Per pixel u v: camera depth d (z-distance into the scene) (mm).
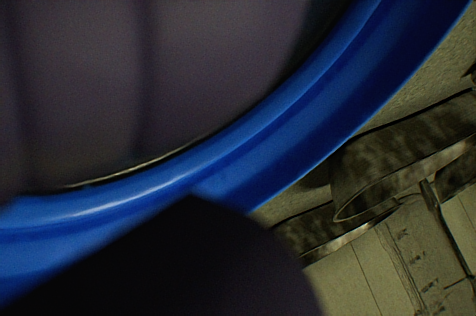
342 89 201
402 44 179
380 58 188
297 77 202
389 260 807
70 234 187
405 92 337
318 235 473
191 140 211
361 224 505
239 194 218
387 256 808
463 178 645
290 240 455
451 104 411
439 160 462
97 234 195
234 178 219
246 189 218
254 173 219
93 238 194
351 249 781
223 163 218
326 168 395
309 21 180
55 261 182
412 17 172
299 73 201
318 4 173
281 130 213
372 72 192
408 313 781
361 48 189
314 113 208
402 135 373
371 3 174
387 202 542
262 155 217
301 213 493
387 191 443
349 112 201
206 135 212
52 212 178
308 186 413
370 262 787
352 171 342
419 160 354
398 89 184
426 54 171
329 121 207
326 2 176
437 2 161
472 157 644
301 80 201
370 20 184
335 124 205
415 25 173
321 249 570
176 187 215
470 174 640
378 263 794
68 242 187
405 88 329
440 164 462
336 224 496
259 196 216
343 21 185
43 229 180
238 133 211
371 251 797
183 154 210
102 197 193
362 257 784
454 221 913
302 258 551
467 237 911
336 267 754
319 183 426
